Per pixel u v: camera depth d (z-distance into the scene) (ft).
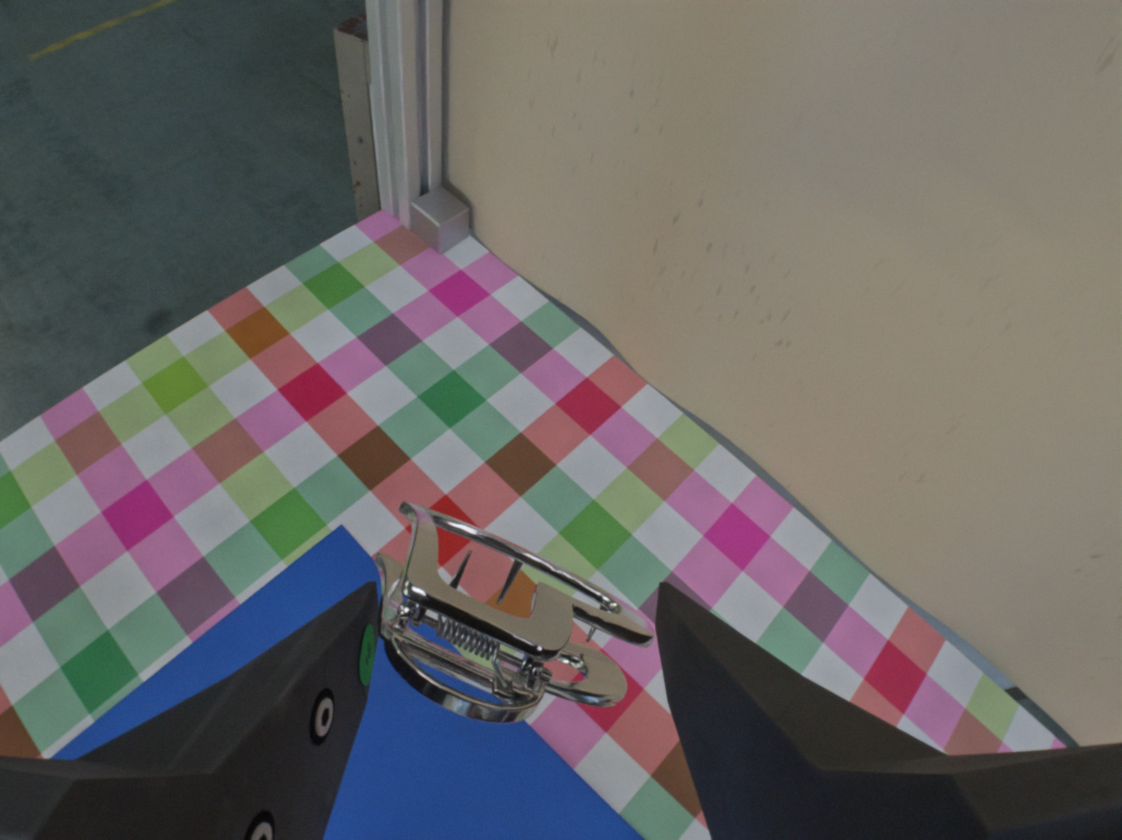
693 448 1.698
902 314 1.145
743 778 0.275
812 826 0.221
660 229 1.435
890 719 1.401
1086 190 0.805
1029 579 1.265
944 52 0.838
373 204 2.422
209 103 6.017
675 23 1.116
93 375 4.383
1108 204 0.792
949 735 1.395
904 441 1.297
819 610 1.517
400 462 1.567
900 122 0.944
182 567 1.365
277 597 1.361
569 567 1.493
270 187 5.525
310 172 5.679
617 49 1.229
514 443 1.635
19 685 1.183
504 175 1.686
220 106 6.011
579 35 1.256
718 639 0.323
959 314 1.060
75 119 5.704
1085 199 0.812
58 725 1.161
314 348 1.696
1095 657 1.247
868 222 1.087
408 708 1.288
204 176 5.501
